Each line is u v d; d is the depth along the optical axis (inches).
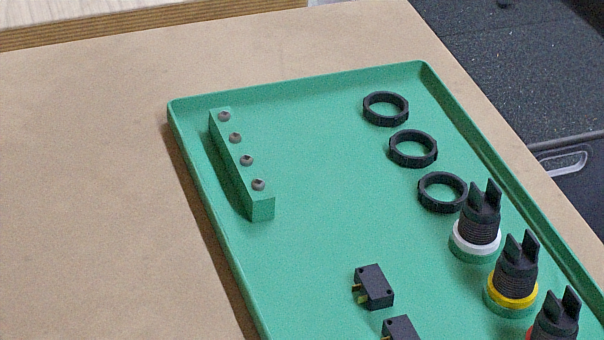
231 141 29.19
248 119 31.34
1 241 26.78
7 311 24.94
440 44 35.57
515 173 30.43
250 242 27.26
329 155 30.28
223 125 29.81
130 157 29.79
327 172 29.68
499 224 27.06
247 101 31.91
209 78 33.06
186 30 35.15
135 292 25.77
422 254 27.35
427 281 26.60
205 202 27.89
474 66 102.06
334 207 28.55
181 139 29.57
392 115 32.00
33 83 32.26
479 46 104.98
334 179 29.46
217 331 24.99
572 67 103.34
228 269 26.62
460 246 27.17
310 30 35.66
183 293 25.86
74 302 25.35
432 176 29.35
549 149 70.02
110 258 26.61
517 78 101.01
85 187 28.65
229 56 34.10
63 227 27.36
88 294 25.59
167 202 28.42
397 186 29.42
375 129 31.39
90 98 31.84
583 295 26.51
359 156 30.34
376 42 35.37
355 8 37.01
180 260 26.75
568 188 73.18
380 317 25.54
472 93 33.44
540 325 24.07
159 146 30.26
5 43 38.01
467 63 102.38
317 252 27.15
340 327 25.20
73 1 39.31
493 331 25.40
